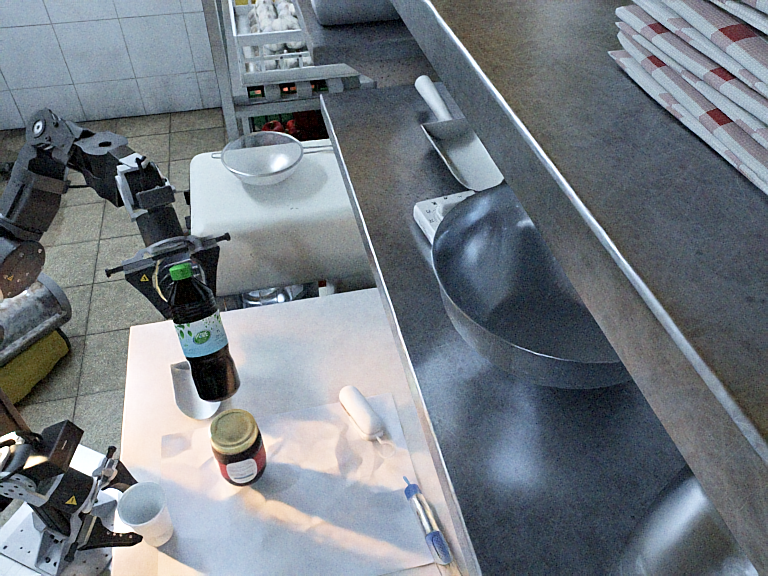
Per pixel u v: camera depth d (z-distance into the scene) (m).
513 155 0.262
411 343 0.590
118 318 2.525
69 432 0.838
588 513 0.470
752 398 0.155
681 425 0.176
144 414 1.150
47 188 0.999
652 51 0.259
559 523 0.465
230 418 0.992
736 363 0.163
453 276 0.587
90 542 0.875
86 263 2.760
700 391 0.165
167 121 3.644
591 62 0.291
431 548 0.927
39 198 0.989
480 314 0.605
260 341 1.277
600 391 0.551
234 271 1.412
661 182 0.222
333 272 1.484
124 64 3.467
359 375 1.216
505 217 0.620
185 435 1.117
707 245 0.197
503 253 0.628
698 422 0.168
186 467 1.072
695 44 0.229
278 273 1.446
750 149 0.219
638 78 0.275
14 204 0.981
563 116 0.255
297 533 0.990
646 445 0.512
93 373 2.325
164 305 0.887
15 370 2.155
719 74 0.226
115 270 0.876
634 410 0.537
